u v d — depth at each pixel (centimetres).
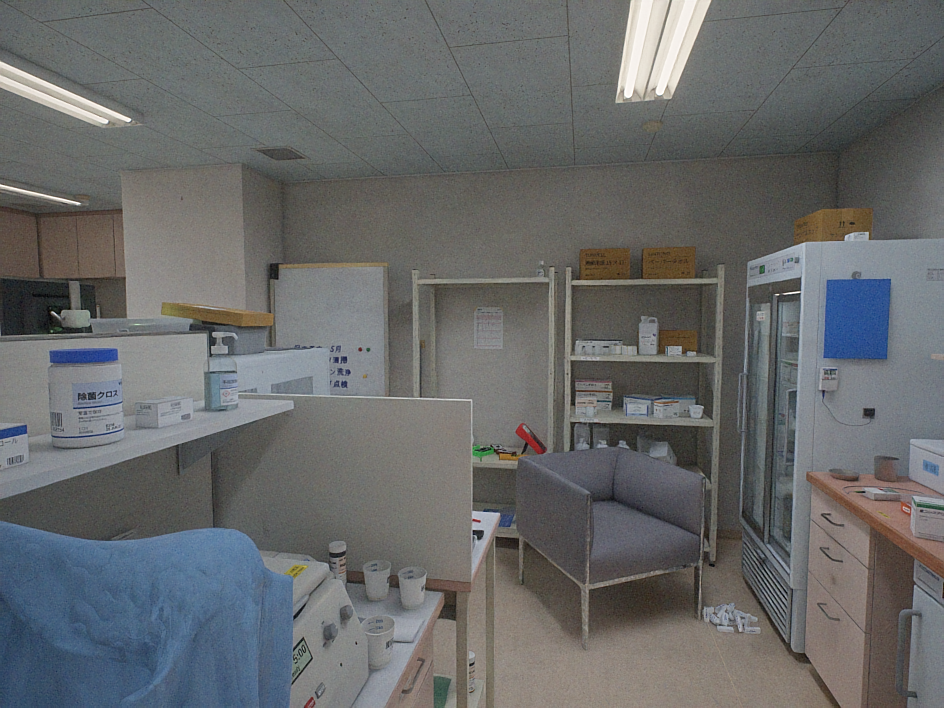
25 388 100.4
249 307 373.9
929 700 147.7
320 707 86.8
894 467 207.1
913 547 150.7
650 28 192.5
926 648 149.3
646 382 370.0
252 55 214.7
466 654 144.7
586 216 370.3
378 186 397.6
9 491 73.1
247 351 240.8
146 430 106.3
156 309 383.6
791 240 346.7
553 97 255.9
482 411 393.8
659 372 367.9
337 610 100.9
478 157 351.1
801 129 299.7
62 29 195.3
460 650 144.9
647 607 279.3
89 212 523.1
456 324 393.2
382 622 115.1
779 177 345.5
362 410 144.1
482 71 228.9
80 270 528.2
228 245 369.2
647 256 333.0
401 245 397.2
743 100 259.6
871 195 299.3
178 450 138.8
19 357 99.3
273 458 150.3
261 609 62.2
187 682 54.5
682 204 357.9
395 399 142.1
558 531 259.1
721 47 208.8
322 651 92.6
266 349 270.7
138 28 194.7
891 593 177.4
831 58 217.7
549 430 336.5
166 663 50.9
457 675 145.6
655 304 365.5
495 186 381.0
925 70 228.4
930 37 201.5
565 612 274.7
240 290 369.8
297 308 391.1
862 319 217.7
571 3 179.5
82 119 269.4
